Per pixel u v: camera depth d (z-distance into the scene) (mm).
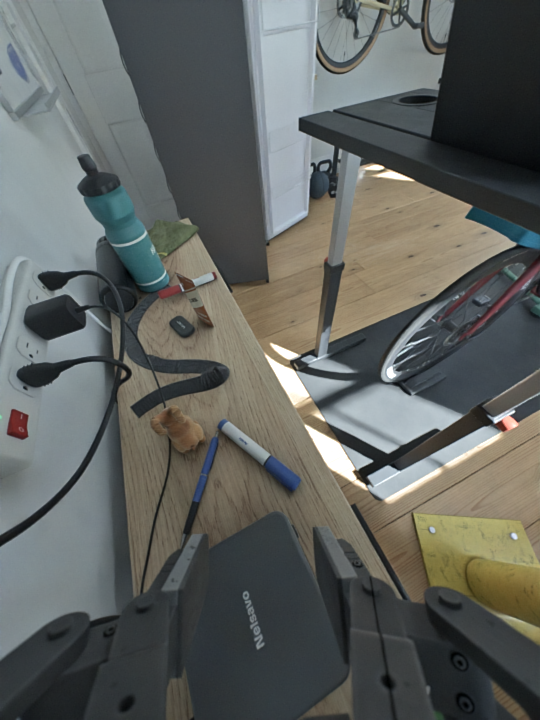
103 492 348
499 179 302
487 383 1201
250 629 209
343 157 626
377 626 57
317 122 520
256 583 226
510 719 54
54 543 248
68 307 292
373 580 70
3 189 411
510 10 254
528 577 613
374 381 1261
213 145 1142
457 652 56
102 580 286
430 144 390
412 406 1168
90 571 275
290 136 1662
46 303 291
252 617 213
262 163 1616
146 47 900
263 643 204
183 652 72
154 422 271
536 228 269
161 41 892
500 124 312
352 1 1707
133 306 524
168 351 459
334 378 1292
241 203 1353
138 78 959
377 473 980
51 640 57
